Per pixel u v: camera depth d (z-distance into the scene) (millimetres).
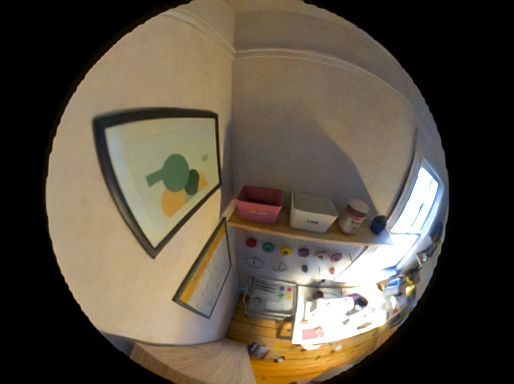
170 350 139
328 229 505
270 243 778
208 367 121
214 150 401
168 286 257
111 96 78
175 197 263
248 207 511
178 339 246
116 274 122
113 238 129
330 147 452
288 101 409
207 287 489
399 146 310
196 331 388
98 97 56
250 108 461
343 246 669
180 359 110
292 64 321
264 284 1081
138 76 102
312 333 613
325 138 441
